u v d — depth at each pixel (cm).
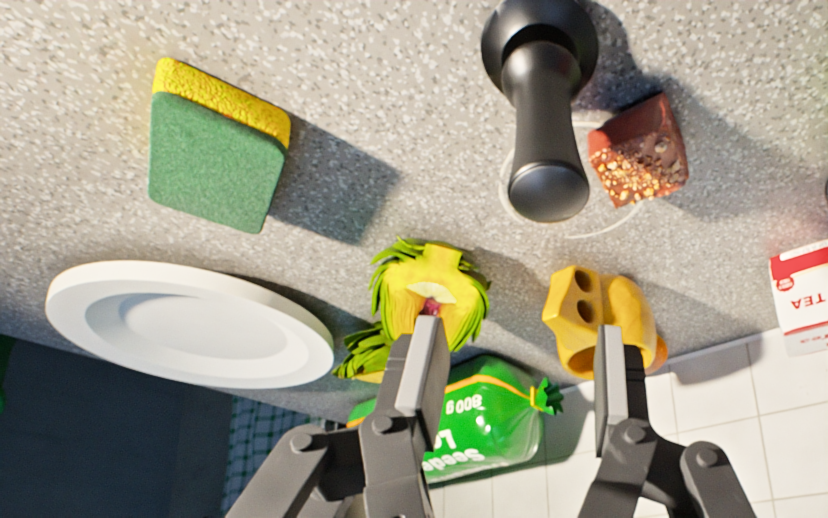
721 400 62.9
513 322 55.5
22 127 29.9
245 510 11.5
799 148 35.2
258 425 100.6
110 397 126.7
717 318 57.6
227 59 27.0
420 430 14.2
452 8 25.3
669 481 13.3
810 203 40.5
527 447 62.8
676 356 66.7
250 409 106.6
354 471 13.1
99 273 39.1
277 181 31.2
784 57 28.9
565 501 71.5
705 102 31.3
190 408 137.9
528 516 74.2
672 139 30.2
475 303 43.8
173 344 52.1
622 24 26.6
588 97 30.4
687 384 65.6
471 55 27.6
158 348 52.1
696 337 61.8
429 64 27.9
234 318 48.2
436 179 35.7
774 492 57.8
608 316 44.2
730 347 63.6
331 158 33.4
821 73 29.9
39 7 24.1
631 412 14.3
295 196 36.3
